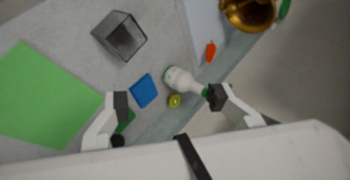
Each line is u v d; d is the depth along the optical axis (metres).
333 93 0.575
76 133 0.461
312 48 0.723
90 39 0.408
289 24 0.861
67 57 0.388
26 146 0.395
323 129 0.112
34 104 0.366
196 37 0.680
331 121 0.520
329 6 0.871
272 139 0.103
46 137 0.409
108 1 0.404
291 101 0.597
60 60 0.380
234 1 0.675
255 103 0.629
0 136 0.352
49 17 0.338
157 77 0.613
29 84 0.347
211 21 0.709
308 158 0.098
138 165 0.085
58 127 0.421
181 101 0.726
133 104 0.581
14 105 0.342
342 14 0.808
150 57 0.557
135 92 0.546
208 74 0.785
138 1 0.457
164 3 0.517
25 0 0.870
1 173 0.075
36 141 0.396
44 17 0.332
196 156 0.088
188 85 0.560
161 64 0.603
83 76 0.429
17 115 0.352
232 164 0.090
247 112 0.125
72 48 0.388
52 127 0.411
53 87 0.380
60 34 0.362
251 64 0.756
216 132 0.598
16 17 0.305
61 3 0.343
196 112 0.668
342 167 0.096
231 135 0.102
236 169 0.089
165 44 0.582
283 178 0.089
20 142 0.383
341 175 0.093
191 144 0.094
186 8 0.585
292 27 0.841
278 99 0.615
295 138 0.105
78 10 0.368
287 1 0.797
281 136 0.105
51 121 0.404
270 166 0.092
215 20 0.726
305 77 0.643
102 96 0.486
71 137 0.455
